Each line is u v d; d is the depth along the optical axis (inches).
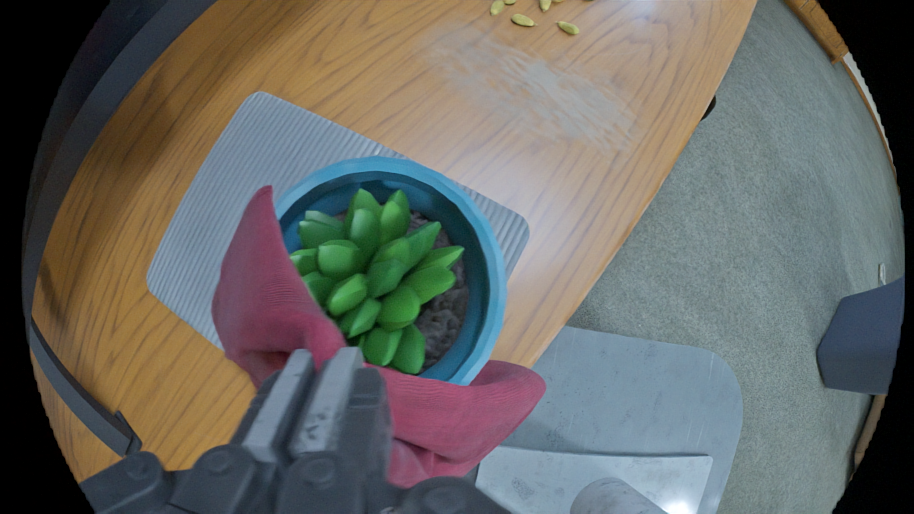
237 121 8.91
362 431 2.73
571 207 9.34
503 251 8.91
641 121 9.88
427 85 9.54
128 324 8.04
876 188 39.33
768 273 33.57
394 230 5.45
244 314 3.96
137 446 7.34
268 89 9.24
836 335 30.19
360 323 4.60
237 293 4.39
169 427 7.78
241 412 8.07
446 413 5.37
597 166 9.56
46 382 7.07
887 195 40.34
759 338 32.48
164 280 8.19
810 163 36.68
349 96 9.35
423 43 9.73
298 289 4.00
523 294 8.96
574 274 9.11
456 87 9.59
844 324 29.83
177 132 8.89
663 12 10.74
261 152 8.83
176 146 8.83
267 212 5.06
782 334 32.79
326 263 4.72
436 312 6.43
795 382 32.20
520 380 6.56
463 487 1.99
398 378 4.93
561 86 9.83
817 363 32.79
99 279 8.10
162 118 8.91
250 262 4.49
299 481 2.00
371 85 9.44
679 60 10.42
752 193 34.72
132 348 7.96
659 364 19.40
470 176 9.26
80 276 8.01
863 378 23.30
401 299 5.02
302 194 5.76
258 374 5.35
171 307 8.11
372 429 2.75
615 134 9.74
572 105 9.77
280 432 2.46
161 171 8.70
